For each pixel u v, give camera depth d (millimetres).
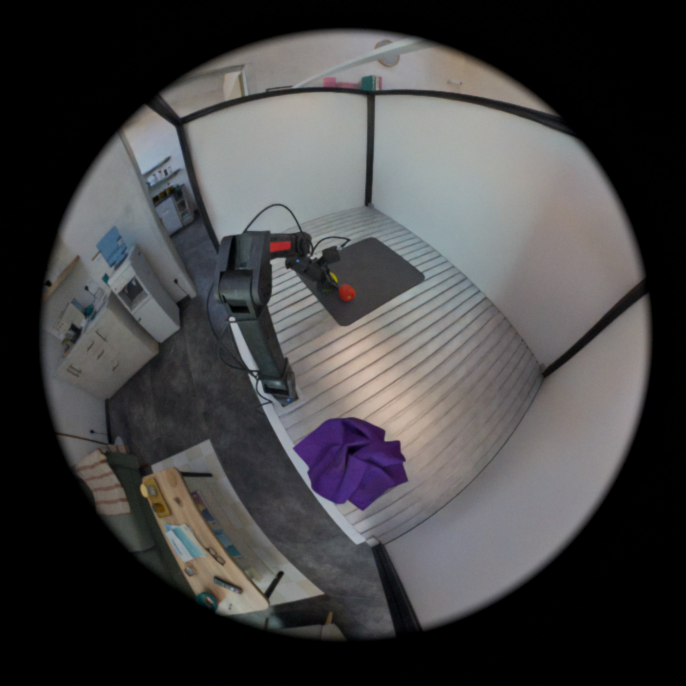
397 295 788
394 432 550
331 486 472
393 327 722
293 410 597
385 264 876
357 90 433
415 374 636
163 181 1985
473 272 808
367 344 691
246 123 428
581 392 243
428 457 505
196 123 289
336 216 1109
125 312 1022
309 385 637
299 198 932
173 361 1464
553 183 232
